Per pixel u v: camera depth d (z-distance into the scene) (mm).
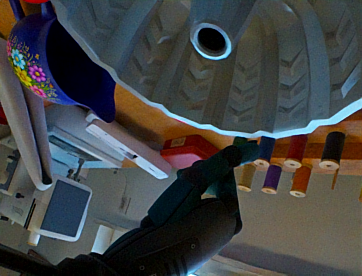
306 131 254
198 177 155
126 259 136
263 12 231
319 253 631
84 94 374
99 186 1443
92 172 1548
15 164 724
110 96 350
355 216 602
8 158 745
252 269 699
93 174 1532
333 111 219
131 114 533
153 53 265
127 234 145
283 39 248
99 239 1336
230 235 165
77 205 598
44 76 296
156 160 585
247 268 709
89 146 582
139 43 257
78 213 603
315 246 641
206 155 543
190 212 149
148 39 259
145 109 494
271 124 276
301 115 252
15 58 298
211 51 194
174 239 142
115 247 140
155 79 279
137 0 234
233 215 167
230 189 166
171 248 141
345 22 199
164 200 148
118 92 462
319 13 216
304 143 378
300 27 234
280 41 252
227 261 755
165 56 274
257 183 796
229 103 296
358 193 611
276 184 451
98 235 1328
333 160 342
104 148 608
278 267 686
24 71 301
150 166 587
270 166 456
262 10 228
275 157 437
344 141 351
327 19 212
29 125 421
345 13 197
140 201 1157
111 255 137
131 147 539
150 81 277
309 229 661
